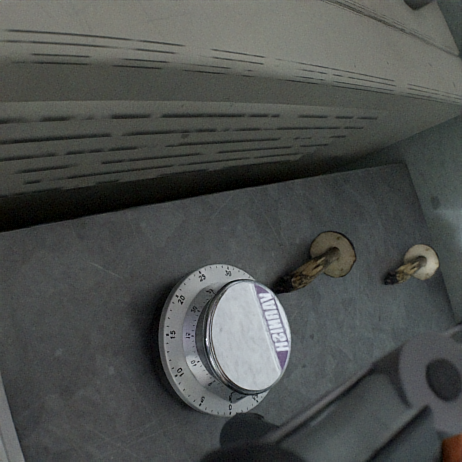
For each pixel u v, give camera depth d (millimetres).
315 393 293
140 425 207
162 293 236
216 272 235
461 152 450
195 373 207
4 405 151
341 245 311
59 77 118
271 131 252
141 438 205
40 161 174
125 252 227
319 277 328
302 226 330
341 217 368
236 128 216
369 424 57
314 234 337
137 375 213
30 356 182
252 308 220
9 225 266
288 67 173
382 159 519
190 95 163
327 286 331
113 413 200
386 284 385
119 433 199
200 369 204
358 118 272
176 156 229
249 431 100
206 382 206
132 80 135
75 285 205
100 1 118
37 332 187
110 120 161
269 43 168
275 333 226
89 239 216
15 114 125
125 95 145
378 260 391
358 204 392
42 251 198
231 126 212
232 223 283
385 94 246
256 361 212
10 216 246
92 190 253
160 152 219
